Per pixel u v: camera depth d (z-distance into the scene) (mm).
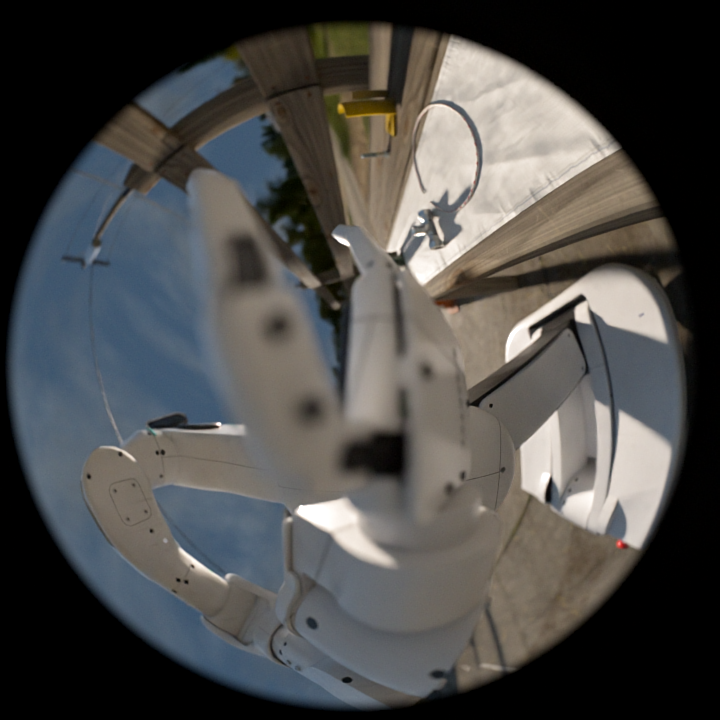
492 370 1088
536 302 582
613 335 118
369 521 53
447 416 61
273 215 23083
